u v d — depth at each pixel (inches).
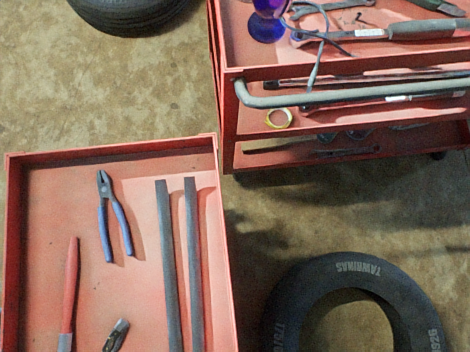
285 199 57.97
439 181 59.34
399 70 43.99
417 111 42.73
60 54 63.18
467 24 28.81
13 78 61.86
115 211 29.24
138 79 62.40
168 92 61.96
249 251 55.86
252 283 54.72
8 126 59.76
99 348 27.23
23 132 59.58
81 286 28.26
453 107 42.98
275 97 26.09
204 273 28.73
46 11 65.18
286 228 56.86
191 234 29.13
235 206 57.49
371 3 30.16
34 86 61.60
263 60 29.02
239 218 57.05
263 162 54.52
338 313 54.00
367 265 49.09
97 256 28.84
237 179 56.24
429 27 28.62
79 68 62.62
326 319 53.75
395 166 59.77
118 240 29.18
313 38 28.69
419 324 47.51
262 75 27.77
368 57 27.06
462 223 57.75
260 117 42.05
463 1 30.86
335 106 41.69
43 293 28.07
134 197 30.06
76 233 29.23
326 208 57.78
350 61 27.26
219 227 29.64
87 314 27.78
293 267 53.54
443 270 55.90
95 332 27.49
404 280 48.80
